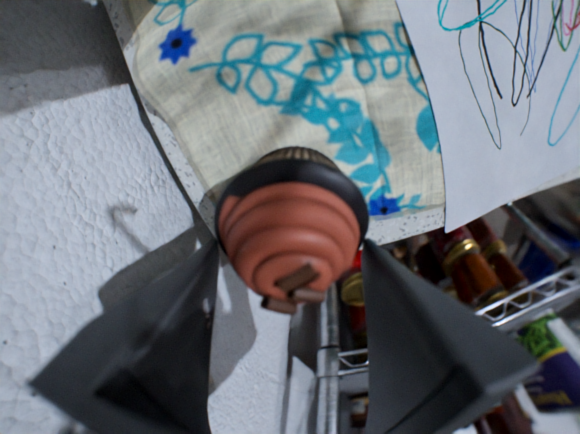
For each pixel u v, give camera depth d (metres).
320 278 0.065
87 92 0.074
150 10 0.059
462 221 0.115
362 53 0.071
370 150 0.098
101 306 0.070
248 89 0.087
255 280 0.068
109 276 0.081
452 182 0.099
